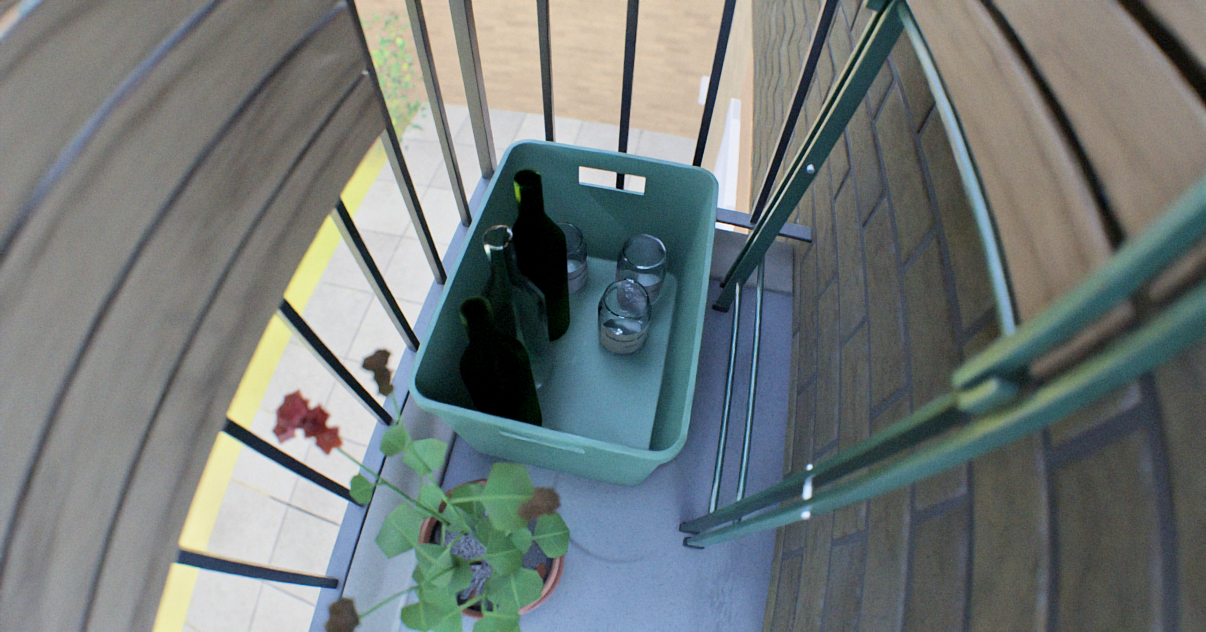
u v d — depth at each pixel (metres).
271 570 0.389
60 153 0.112
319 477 0.466
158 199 0.163
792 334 0.792
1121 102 0.124
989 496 0.250
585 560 0.626
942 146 0.383
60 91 0.105
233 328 0.225
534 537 0.497
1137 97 0.116
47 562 0.114
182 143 0.169
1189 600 0.092
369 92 0.300
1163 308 0.143
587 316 0.798
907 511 0.345
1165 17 0.096
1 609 0.088
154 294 0.170
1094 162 0.141
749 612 0.590
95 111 0.122
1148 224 0.112
